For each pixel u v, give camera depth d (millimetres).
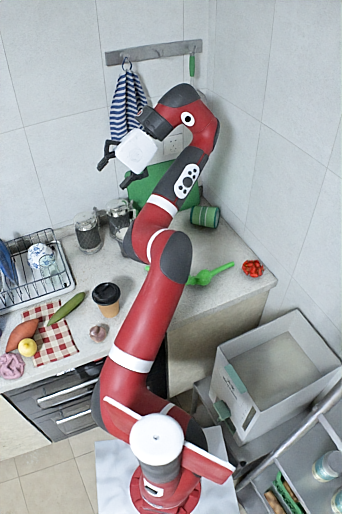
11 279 1225
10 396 1117
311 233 1043
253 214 1322
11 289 1169
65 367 1088
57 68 1044
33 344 1062
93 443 1638
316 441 847
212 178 1533
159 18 1060
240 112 1171
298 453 829
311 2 716
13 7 863
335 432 544
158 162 1464
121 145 958
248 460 1190
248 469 1455
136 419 570
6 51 940
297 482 775
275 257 1274
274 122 1028
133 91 1148
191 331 1319
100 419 769
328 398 539
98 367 1213
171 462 494
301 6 749
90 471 1537
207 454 523
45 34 956
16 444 1400
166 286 807
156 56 1137
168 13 1059
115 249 1434
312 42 770
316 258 1057
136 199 1484
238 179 1338
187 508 882
